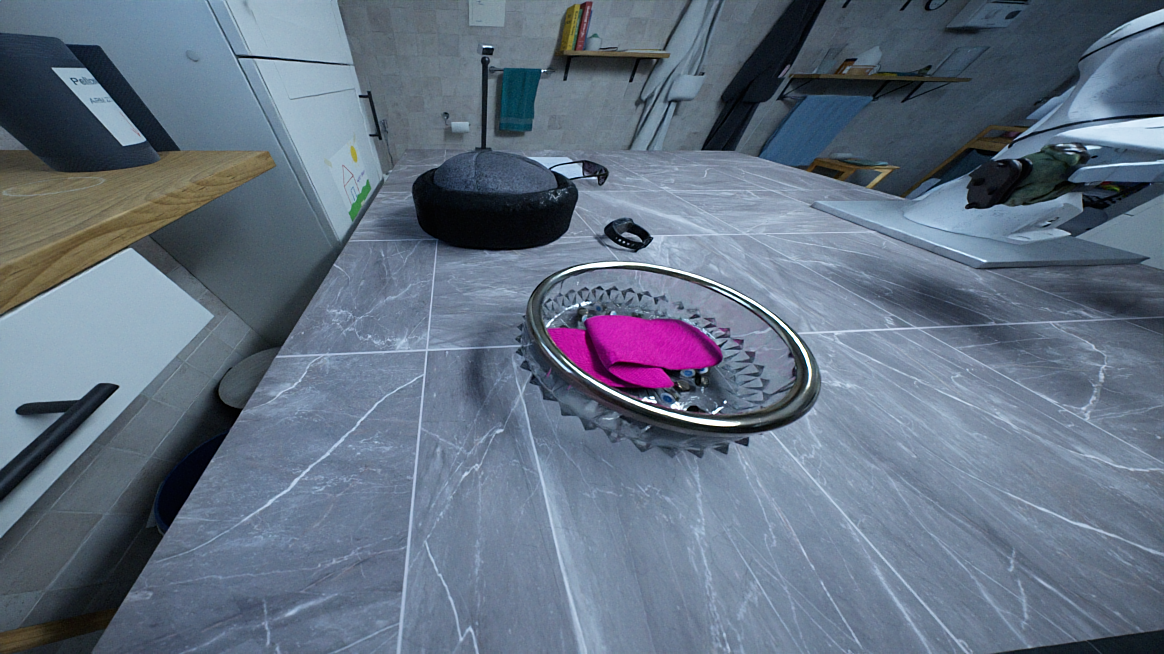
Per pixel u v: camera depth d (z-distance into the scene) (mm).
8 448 175
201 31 383
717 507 203
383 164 1834
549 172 479
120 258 239
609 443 237
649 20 1513
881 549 187
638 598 167
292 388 272
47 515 446
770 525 196
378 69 1582
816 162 2168
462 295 392
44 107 286
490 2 1408
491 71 1623
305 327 337
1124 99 423
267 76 439
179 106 444
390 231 544
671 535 190
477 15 1439
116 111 329
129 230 245
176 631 154
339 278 418
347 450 229
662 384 261
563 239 532
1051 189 315
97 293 223
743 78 1670
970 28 1625
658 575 175
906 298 406
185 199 297
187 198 300
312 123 578
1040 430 254
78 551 479
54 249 199
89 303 217
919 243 532
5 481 148
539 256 480
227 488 207
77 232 212
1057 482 220
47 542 445
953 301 403
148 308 258
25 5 354
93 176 318
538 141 1948
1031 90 1944
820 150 2065
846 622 161
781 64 1643
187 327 293
